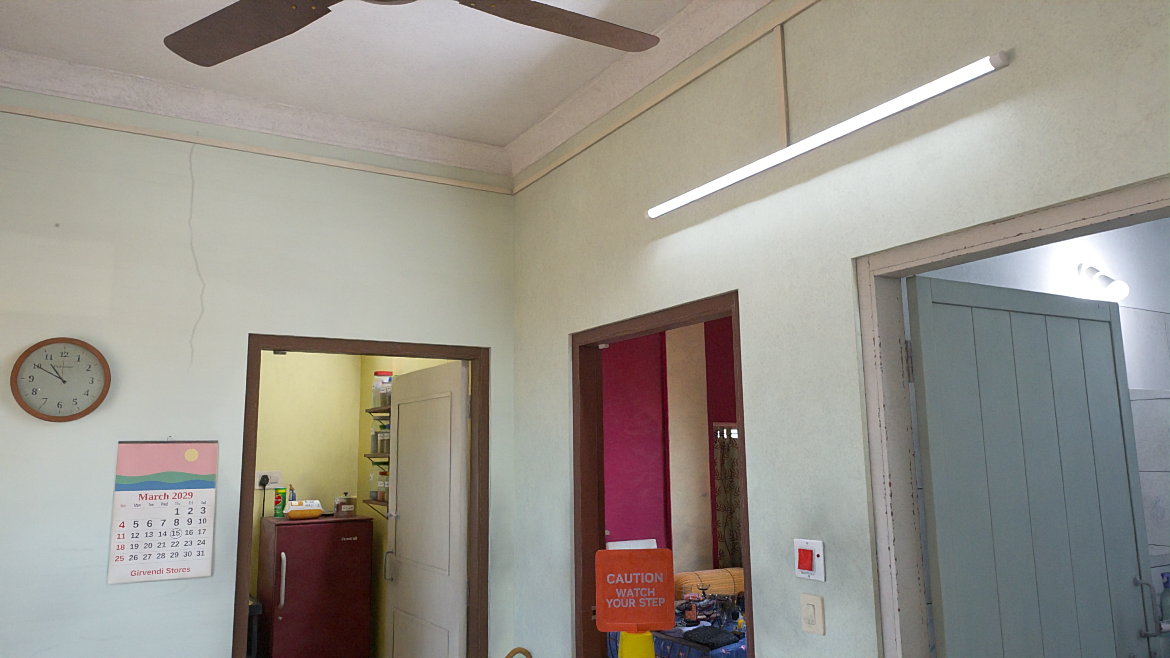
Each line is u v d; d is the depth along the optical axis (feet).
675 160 8.281
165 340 9.076
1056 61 4.949
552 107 10.043
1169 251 10.304
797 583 6.461
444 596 11.194
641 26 8.163
